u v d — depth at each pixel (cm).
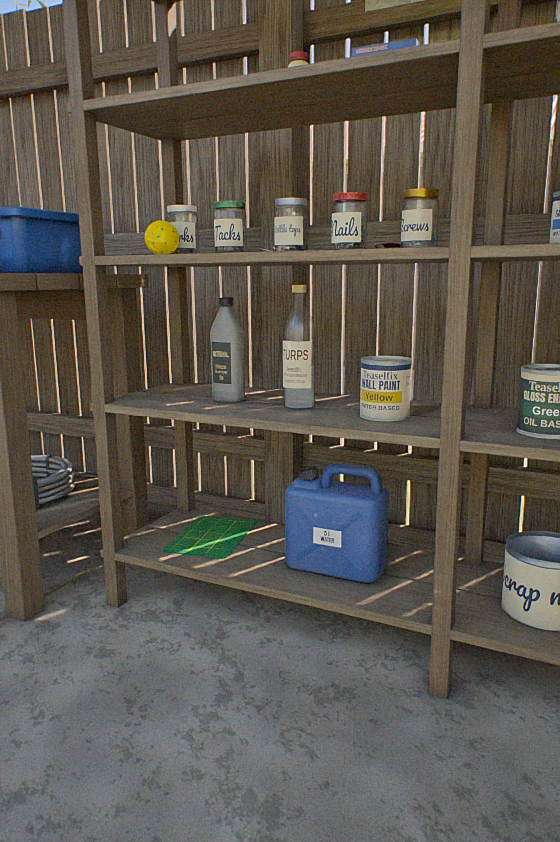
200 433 219.6
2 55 231.3
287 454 197.4
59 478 192.2
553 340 169.1
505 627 133.9
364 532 149.7
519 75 125.0
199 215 208.6
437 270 178.7
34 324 250.2
